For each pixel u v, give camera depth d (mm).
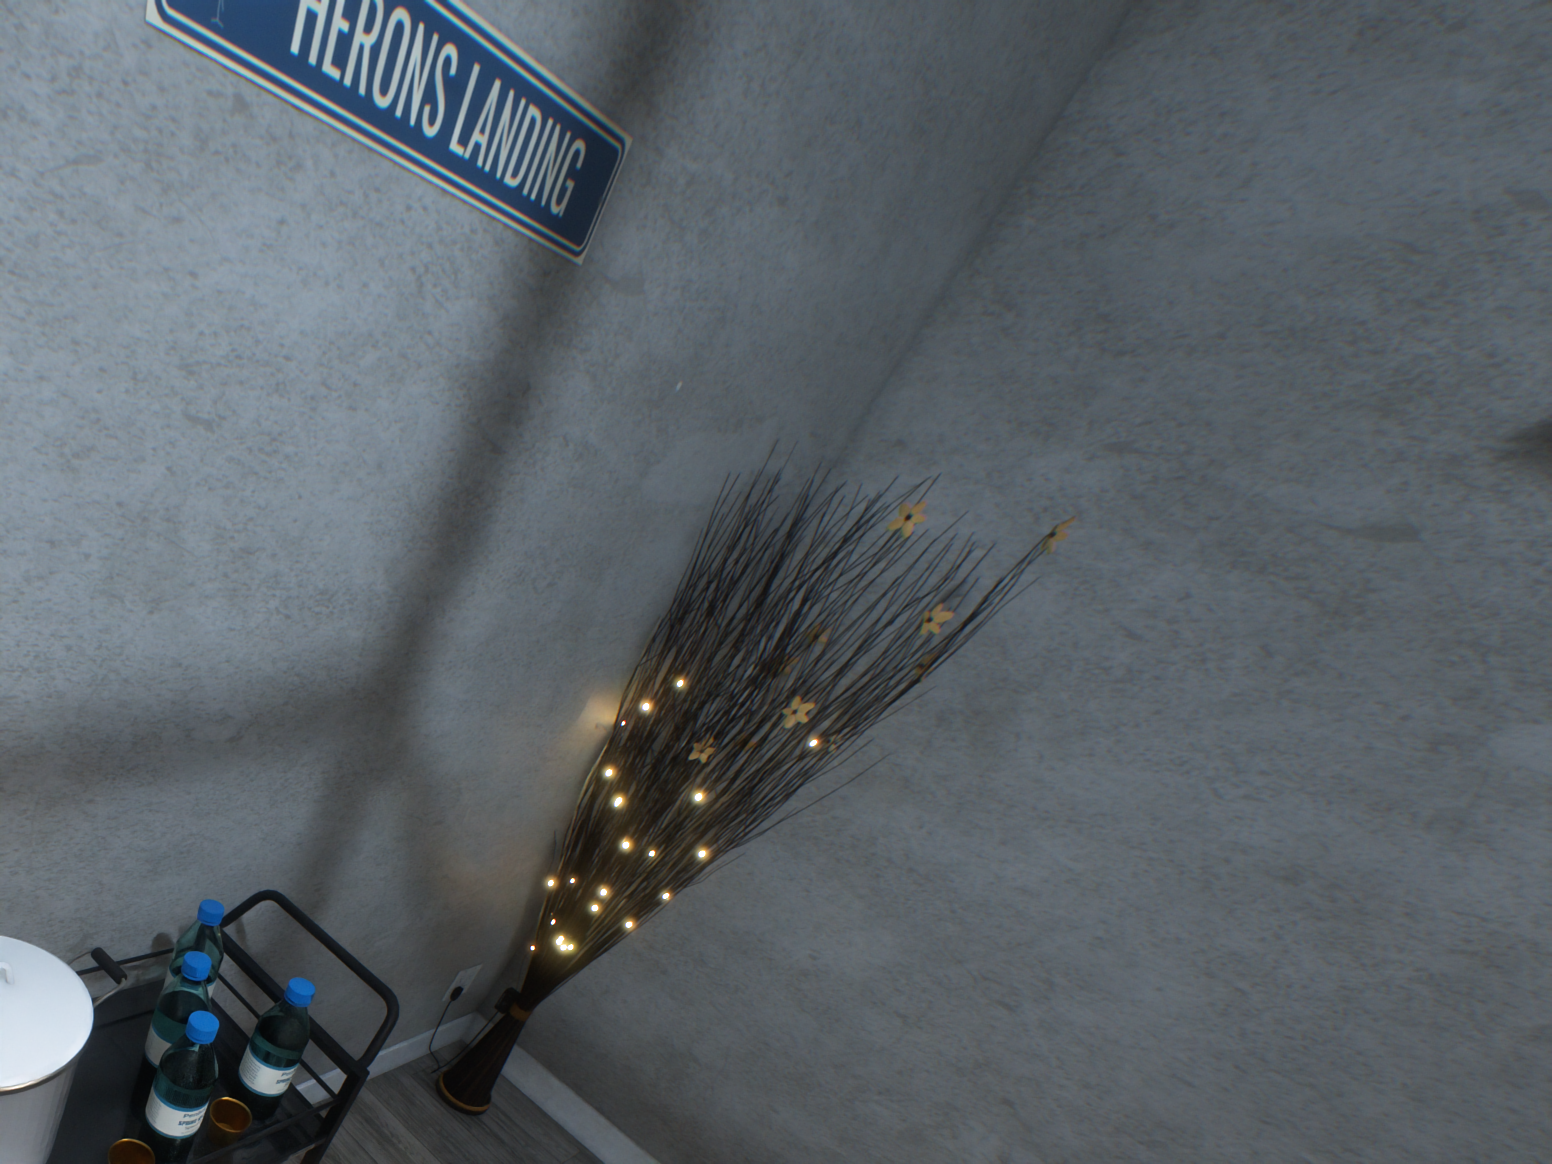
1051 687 1359
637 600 1431
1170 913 1317
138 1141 930
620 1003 2116
